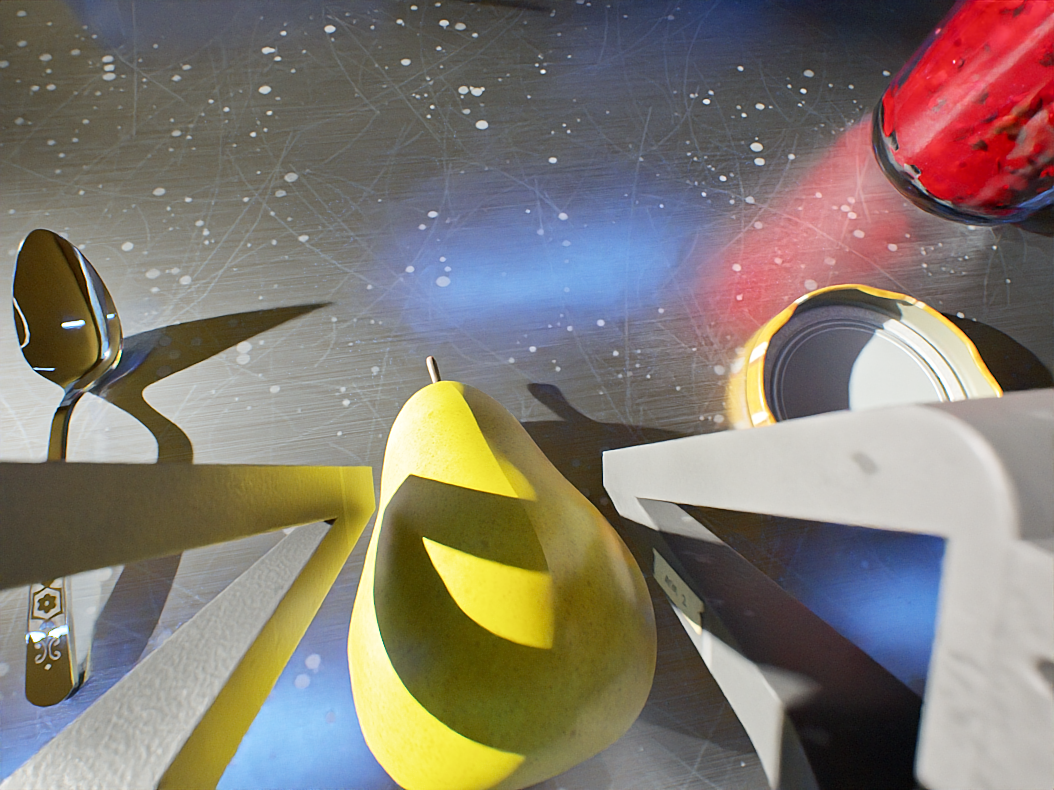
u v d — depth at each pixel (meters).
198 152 0.176
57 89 0.181
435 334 0.159
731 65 0.205
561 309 0.164
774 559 0.143
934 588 0.143
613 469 0.098
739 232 0.178
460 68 0.196
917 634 0.138
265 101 0.185
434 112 0.188
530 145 0.186
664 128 0.192
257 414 0.147
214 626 0.062
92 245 0.162
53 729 0.120
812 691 0.051
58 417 0.136
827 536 0.146
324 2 0.203
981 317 0.173
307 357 0.154
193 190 0.171
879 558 0.145
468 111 0.189
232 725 0.055
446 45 0.199
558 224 0.175
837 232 0.181
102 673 0.124
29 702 0.120
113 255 0.161
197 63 0.189
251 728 0.123
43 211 0.165
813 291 0.172
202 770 0.050
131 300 0.157
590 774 0.124
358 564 0.136
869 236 0.181
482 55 0.199
